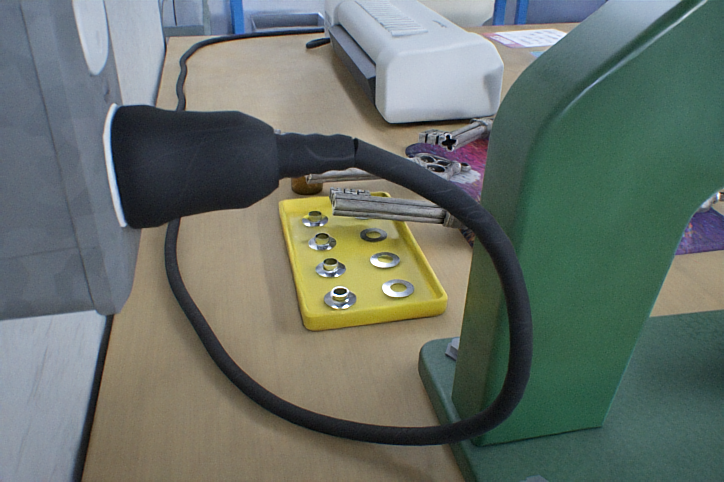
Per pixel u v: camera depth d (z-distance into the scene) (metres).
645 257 0.238
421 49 0.619
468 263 0.431
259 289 0.402
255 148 0.162
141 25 0.701
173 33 3.760
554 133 0.204
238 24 3.266
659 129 0.211
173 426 0.303
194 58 0.888
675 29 0.195
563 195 0.216
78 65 0.131
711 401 0.298
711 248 0.446
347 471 0.281
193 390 0.324
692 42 0.198
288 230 0.444
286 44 0.965
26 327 0.243
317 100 0.732
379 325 0.372
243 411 0.312
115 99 0.171
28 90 0.129
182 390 0.324
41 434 0.248
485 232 0.198
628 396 0.301
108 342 0.382
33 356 0.248
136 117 0.157
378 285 0.402
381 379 0.332
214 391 0.323
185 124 0.160
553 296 0.237
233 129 0.161
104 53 0.157
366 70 0.681
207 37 0.999
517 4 3.555
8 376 0.221
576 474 0.261
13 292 0.150
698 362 0.322
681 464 0.266
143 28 0.717
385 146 0.613
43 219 0.143
